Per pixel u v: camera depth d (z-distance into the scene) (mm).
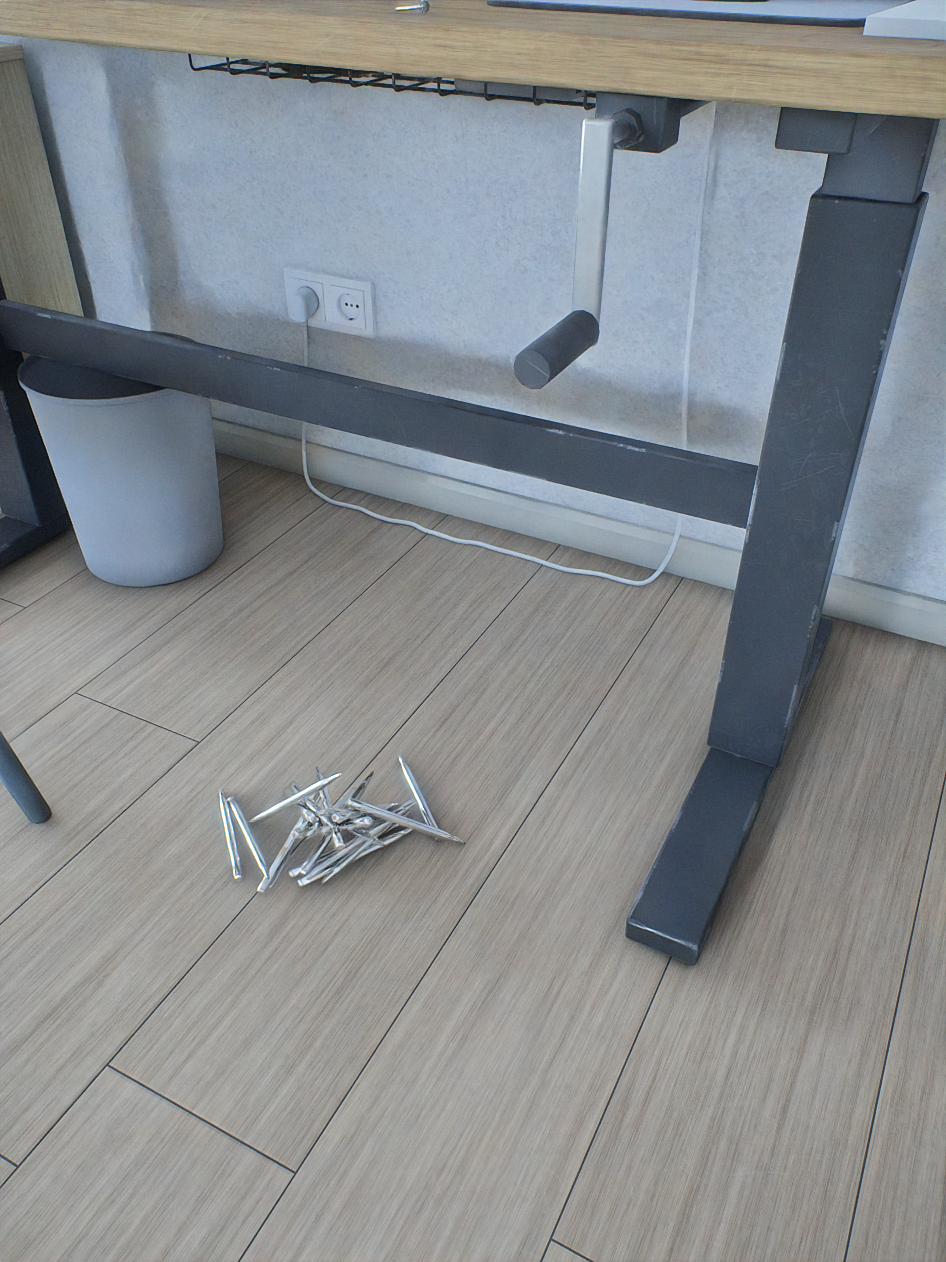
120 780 1132
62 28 661
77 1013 901
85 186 1620
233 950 953
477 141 1285
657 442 1388
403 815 1072
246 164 1460
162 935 967
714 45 494
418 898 1002
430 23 553
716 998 915
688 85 507
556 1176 790
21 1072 857
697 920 934
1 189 1533
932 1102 840
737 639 1028
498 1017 898
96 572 1449
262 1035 884
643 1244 752
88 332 1266
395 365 1523
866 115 558
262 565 1487
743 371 1281
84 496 1352
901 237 769
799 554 946
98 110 1531
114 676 1279
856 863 1041
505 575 1468
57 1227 761
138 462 1317
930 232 1106
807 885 1018
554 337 534
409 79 1186
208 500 1431
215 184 1503
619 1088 846
